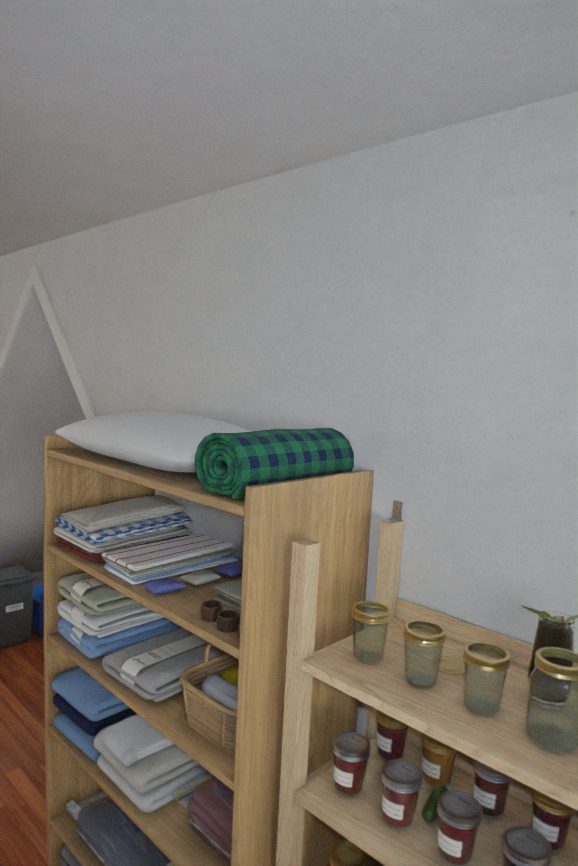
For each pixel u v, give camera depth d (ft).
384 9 2.659
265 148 4.460
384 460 4.362
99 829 5.617
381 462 4.382
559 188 3.406
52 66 3.311
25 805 7.799
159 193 5.749
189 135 4.267
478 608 3.873
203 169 4.997
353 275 4.497
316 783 3.749
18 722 9.655
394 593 4.256
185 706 4.353
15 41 3.049
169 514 5.825
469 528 3.901
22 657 11.837
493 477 3.770
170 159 4.784
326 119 3.891
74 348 7.780
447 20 2.715
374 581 4.467
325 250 4.683
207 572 4.853
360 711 4.606
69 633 5.601
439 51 2.987
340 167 4.543
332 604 4.192
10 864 6.818
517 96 3.416
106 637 5.345
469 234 3.818
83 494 5.864
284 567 3.789
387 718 3.955
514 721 3.005
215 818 4.332
